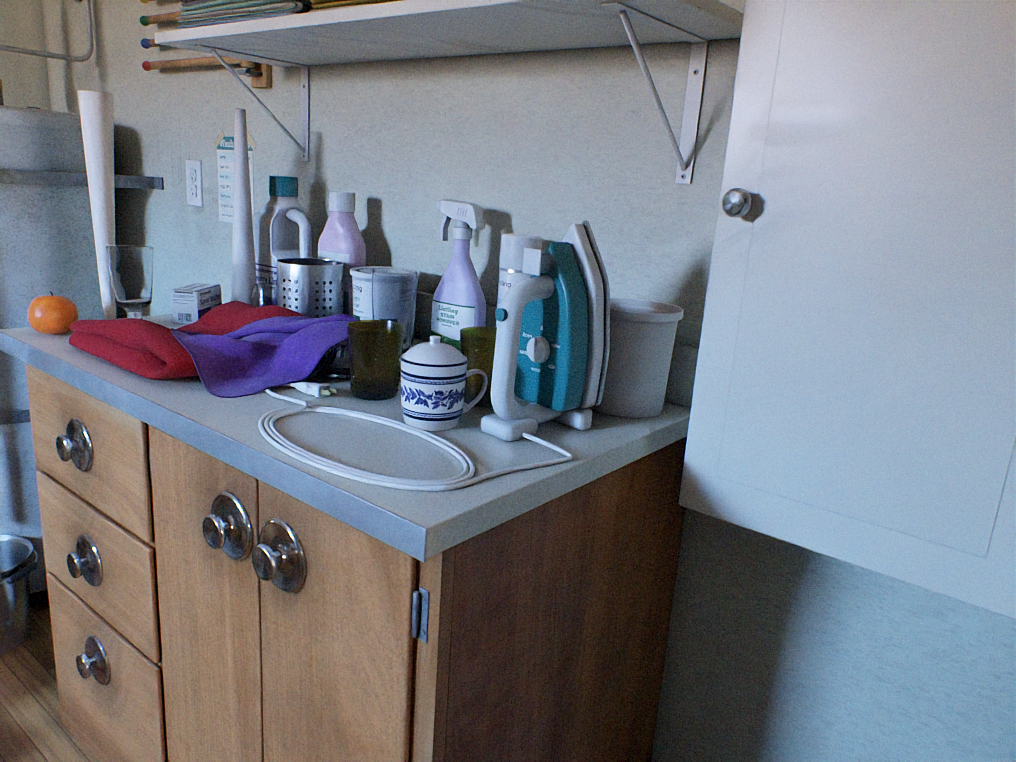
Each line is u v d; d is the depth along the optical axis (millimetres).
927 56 752
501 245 1202
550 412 979
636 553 1069
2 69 2261
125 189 2156
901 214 788
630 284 1174
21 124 1779
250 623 962
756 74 860
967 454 785
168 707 1164
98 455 1181
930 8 744
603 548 987
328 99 1549
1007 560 779
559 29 1032
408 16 1015
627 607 1085
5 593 1829
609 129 1155
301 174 1643
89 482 1221
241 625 977
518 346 910
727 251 914
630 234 1161
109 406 1126
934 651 978
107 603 1254
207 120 1838
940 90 749
